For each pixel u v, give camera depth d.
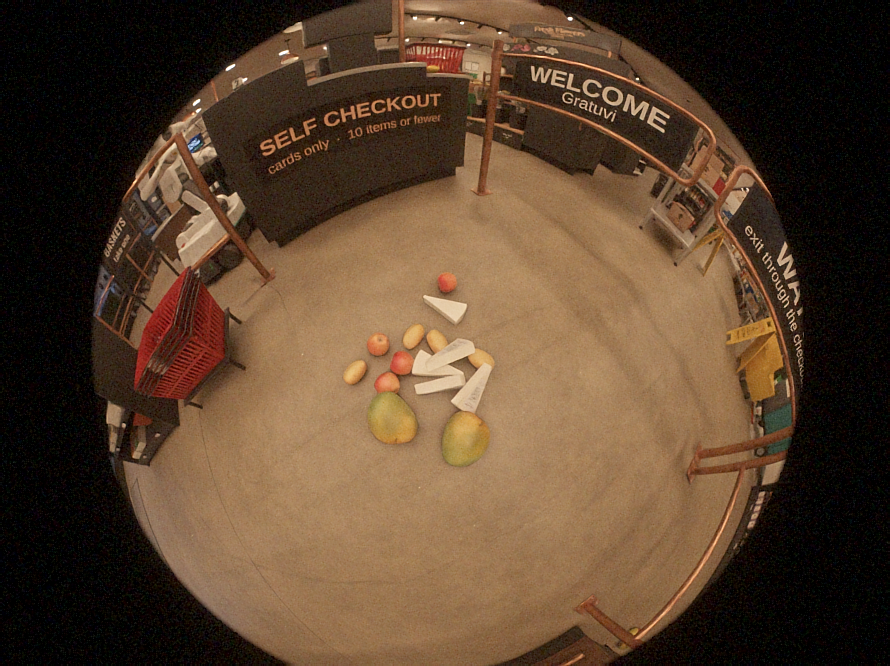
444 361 0.648
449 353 0.645
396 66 0.388
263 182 0.578
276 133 0.418
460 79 0.559
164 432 0.407
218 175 0.909
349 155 0.755
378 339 0.671
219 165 0.886
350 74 0.343
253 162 0.457
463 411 0.574
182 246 0.562
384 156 0.867
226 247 0.785
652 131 0.218
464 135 0.950
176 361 0.352
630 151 1.432
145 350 0.275
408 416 0.556
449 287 0.774
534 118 1.229
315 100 0.388
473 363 0.678
